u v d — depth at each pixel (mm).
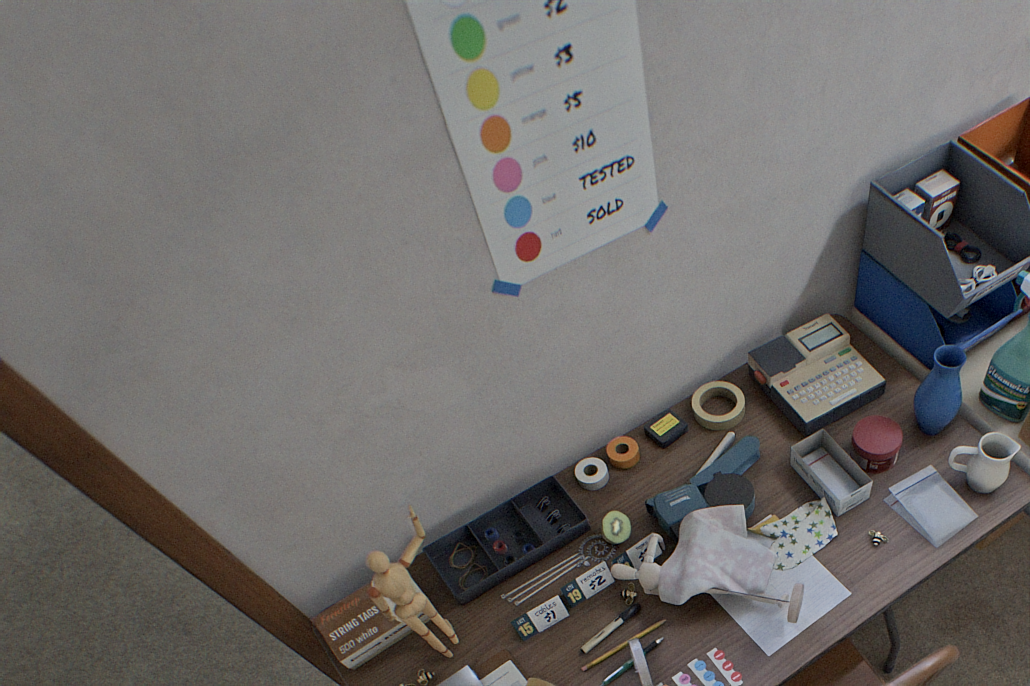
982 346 1542
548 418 1326
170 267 819
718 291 1358
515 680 1241
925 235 1318
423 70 832
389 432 1144
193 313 865
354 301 969
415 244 964
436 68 837
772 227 1326
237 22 711
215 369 924
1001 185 1371
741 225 1279
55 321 790
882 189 1343
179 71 711
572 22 889
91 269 778
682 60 1007
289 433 1044
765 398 1489
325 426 1071
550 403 1303
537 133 957
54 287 770
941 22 1229
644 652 1255
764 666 1254
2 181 691
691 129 1089
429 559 1299
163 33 686
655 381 1427
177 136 744
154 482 977
